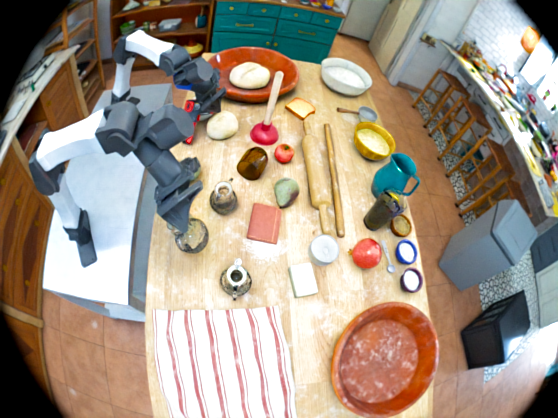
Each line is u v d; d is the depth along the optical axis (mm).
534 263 2254
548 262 1985
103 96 965
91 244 673
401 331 710
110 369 1042
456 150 2682
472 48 2085
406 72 2810
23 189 870
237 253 729
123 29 1655
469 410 1307
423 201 2148
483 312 1771
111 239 712
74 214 534
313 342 661
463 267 1677
